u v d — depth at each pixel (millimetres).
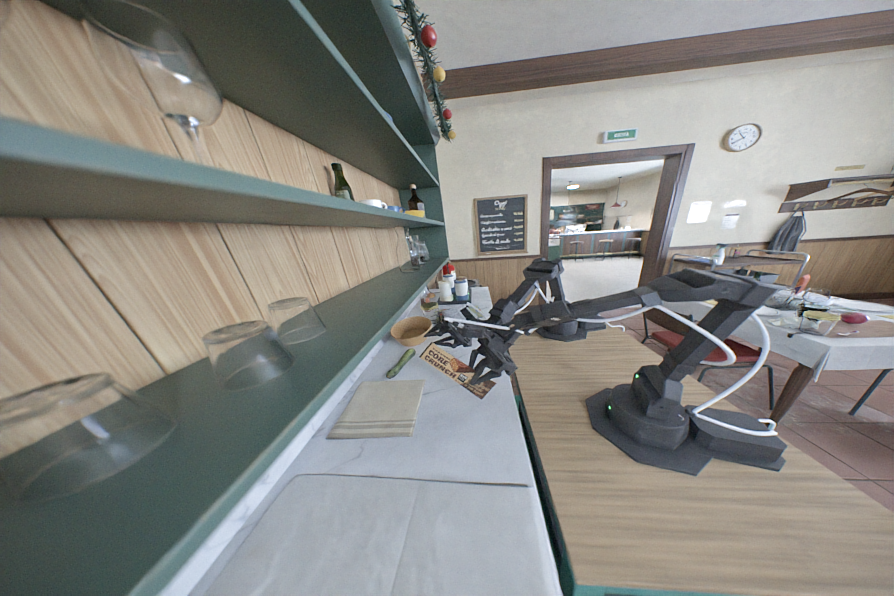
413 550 312
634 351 754
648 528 322
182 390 270
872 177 2054
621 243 6958
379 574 292
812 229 2477
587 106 2191
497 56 1615
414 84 761
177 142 337
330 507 368
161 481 165
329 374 282
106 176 119
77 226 246
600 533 320
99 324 255
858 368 941
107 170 114
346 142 628
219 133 395
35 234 222
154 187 146
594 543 310
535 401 568
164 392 268
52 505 154
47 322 225
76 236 245
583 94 2158
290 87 390
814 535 304
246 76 358
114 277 268
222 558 320
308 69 352
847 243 2508
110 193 153
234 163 416
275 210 283
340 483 404
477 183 2524
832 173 2268
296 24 278
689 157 2287
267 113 463
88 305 249
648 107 2163
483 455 441
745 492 355
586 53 1620
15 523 145
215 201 203
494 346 473
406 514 352
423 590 276
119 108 283
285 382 271
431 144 1239
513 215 2618
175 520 140
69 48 250
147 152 129
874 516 318
